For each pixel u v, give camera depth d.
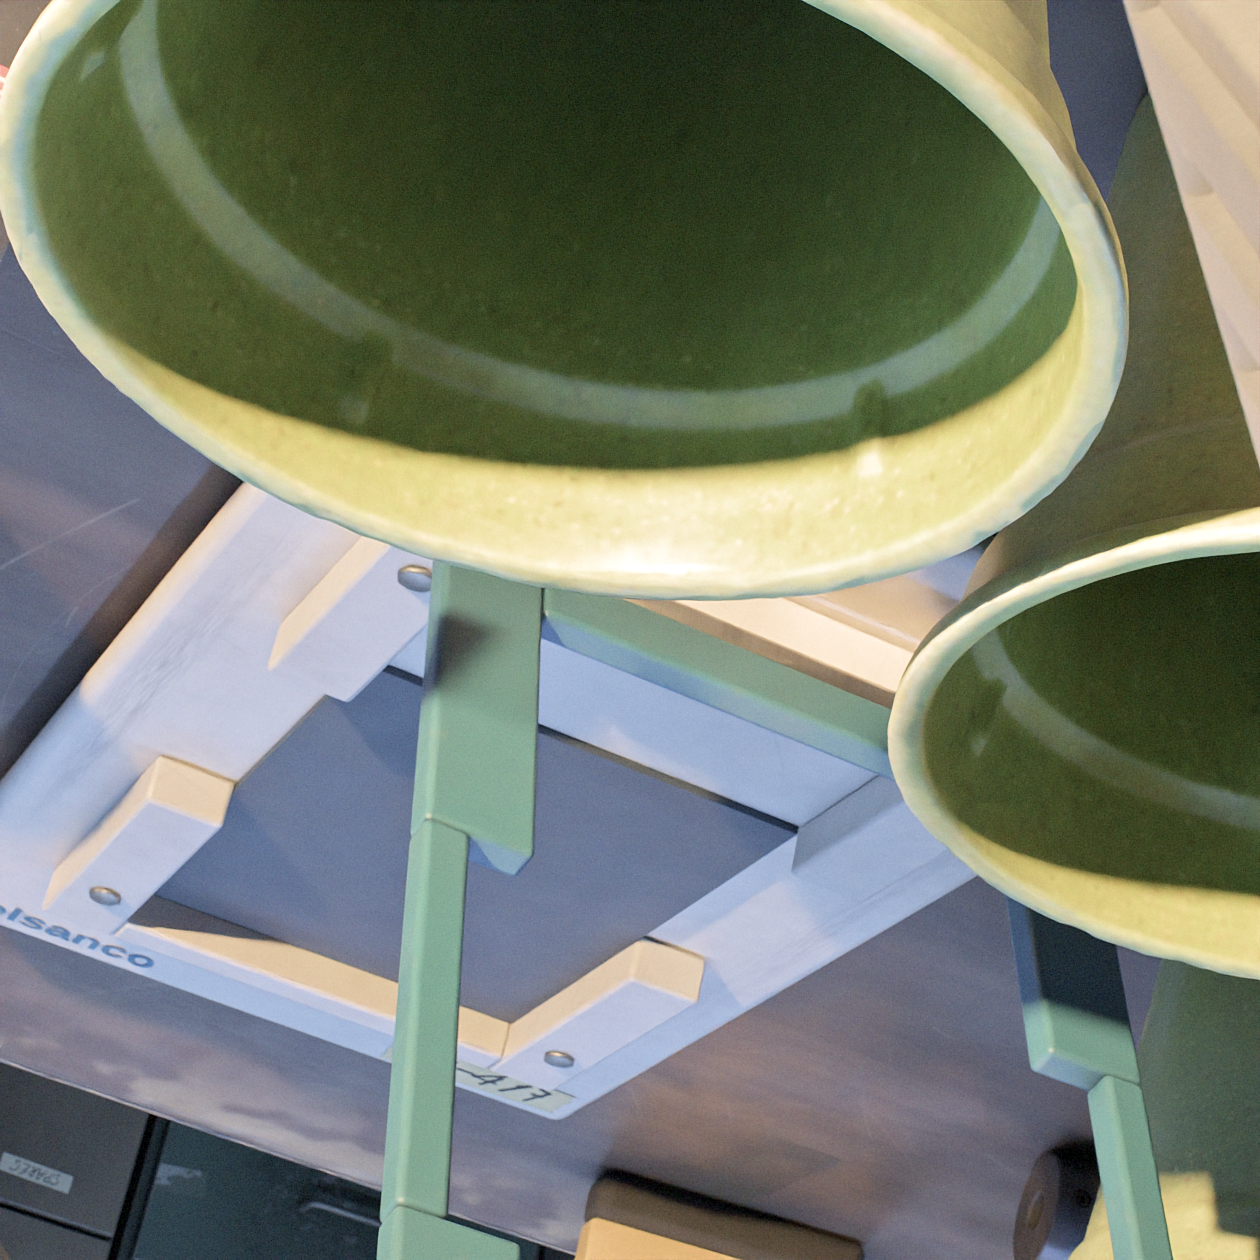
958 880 0.488
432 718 0.361
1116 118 0.341
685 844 0.490
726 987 0.540
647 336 0.291
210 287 0.275
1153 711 0.337
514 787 0.358
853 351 0.281
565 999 0.546
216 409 0.275
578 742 0.468
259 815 0.508
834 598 0.420
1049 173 0.222
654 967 0.525
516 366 0.289
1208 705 0.341
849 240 0.287
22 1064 0.667
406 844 0.508
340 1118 0.660
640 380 0.289
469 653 0.374
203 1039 0.634
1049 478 0.256
